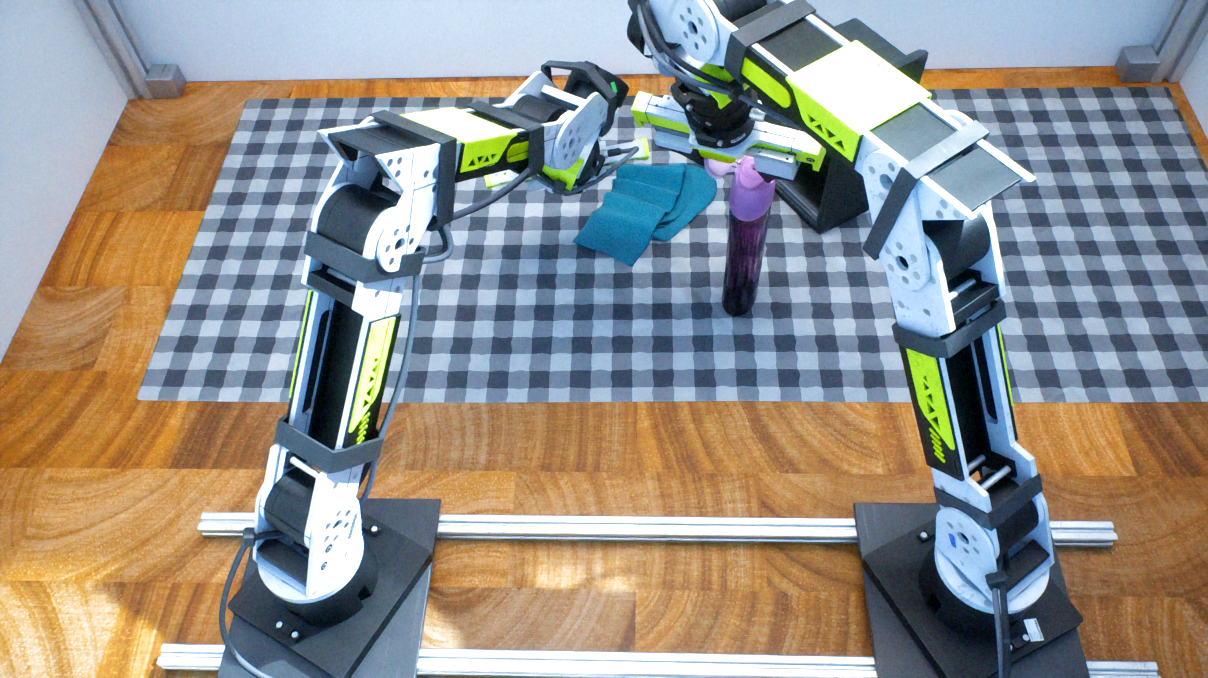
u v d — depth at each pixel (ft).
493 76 4.814
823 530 3.095
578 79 3.107
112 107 4.530
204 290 3.914
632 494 3.278
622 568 3.122
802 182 4.021
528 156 2.744
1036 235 3.874
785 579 3.073
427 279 3.891
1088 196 3.986
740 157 2.883
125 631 3.077
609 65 4.561
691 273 3.843
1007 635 2.471
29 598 3.159
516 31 4.422
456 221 4.075
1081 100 4.334
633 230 3.954
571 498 3.280
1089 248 3.821
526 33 4.429
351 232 2.321
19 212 3.861
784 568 3.095
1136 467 3.247
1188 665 2.856
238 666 2.905
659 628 2.999
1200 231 3.844
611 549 3.163
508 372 3.600
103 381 3.669
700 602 3.042
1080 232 3.872
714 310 3.727
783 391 3.492
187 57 4.607
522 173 2.736
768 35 2.308
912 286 2.211
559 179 3.133
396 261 2.394
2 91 3.760
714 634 2.979
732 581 3.078
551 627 3.017
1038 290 3.709
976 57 4.453
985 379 2.490
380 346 2.493
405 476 3.362
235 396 3.595
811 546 3.136
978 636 2.794
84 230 4.154
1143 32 4.313
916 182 2.027
